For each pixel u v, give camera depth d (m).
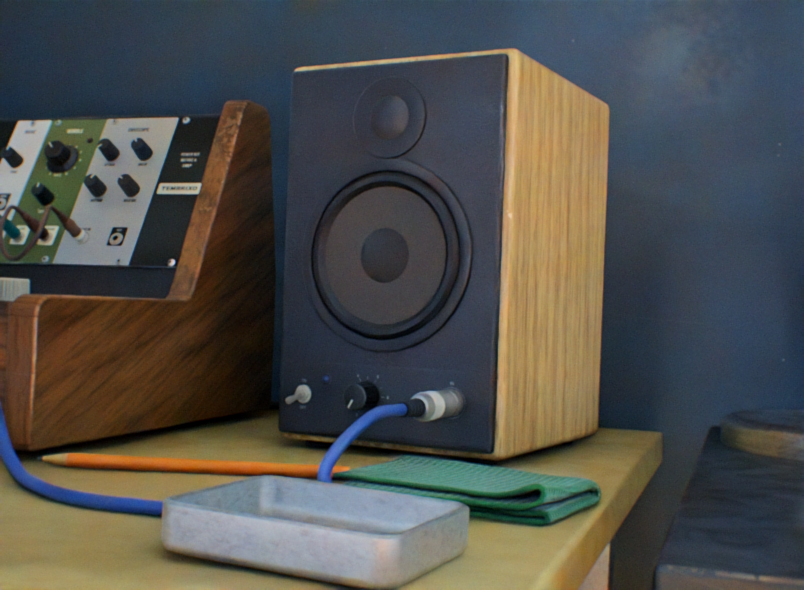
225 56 0.973
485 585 0.343
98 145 0.784
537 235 0.626
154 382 0.666
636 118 0.855
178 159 0.777
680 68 0.845
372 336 0.620
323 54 0.943
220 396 0.750
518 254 0.601
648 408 0.848
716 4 0.838
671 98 0.847
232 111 0.772
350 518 0.405
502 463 0.620
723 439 0.671
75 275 0.751
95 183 0.768
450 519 0.366
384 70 0.624
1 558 0.355
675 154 0.845
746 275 0.826
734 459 0.599
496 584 0.345
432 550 0.353
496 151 0.589
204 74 0.980
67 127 0.825
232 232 0.759
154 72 0.996
